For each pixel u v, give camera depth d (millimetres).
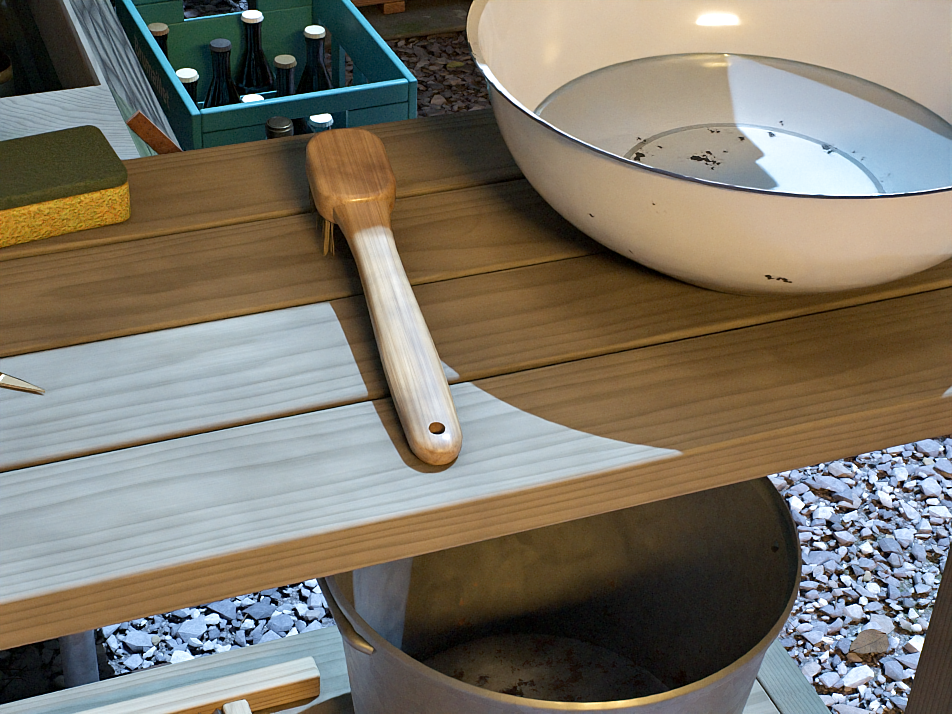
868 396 893
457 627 1399
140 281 946
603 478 838
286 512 798
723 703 1121
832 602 1914
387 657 1085
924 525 2008
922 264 888
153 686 1362
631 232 879
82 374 875
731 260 865
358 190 948
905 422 897
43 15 1763
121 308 925
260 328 915
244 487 811
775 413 877
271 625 1826
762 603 1229
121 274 951
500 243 995
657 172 830
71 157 987
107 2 1822
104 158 988
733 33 1107
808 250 852
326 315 928
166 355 892
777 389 894
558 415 867
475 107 2781
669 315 943
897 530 2006
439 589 1369
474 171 1060
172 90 2205
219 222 1001
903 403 890
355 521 796
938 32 1058
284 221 1004
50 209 965
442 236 998
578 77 1069
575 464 837
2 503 794
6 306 921
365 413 861
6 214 954
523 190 1045
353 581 1261
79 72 1585
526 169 924
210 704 1322
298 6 2547
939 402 898
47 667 1781
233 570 782
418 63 2907
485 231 1005
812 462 888
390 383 857
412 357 863
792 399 887
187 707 1316
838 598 1920
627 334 927
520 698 1049
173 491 807
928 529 2001
